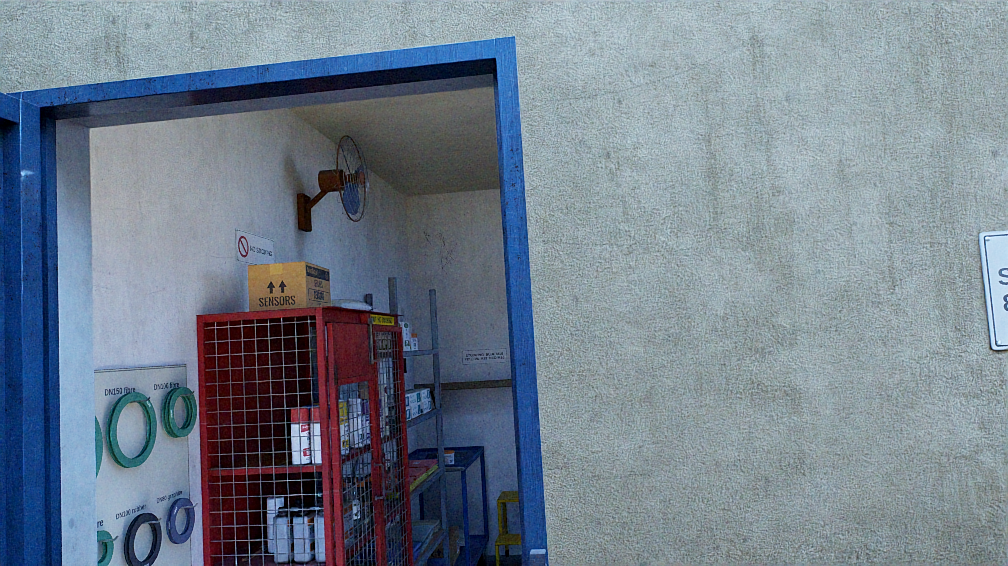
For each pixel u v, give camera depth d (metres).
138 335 2.313
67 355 1.476
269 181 3.353
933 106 1.151
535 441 1.193
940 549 1.106
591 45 1.227
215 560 2.652
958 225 1.134
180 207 2.603
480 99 3.658
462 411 5.689
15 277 1.270
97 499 2.051
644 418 1.175
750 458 1.150
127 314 2.266
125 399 2.135
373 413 3.023
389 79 1.314
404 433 3.482
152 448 2.246
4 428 1.254
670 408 1.171
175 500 2.372
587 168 1.214
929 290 1.133
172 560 2.383
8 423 1.255
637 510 1.167
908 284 1.138
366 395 3.377
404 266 5.680
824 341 1.148
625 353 1.186
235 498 2.825
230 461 2.800
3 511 1.240
